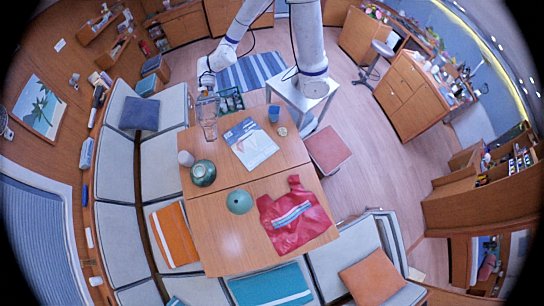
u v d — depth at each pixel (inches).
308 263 36.83
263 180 31.38
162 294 29.54
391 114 67.27
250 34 98.71
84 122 25.75
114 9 24.91
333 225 28.14
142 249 30.29
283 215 27.49
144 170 41.89
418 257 44.47
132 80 56.80
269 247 26.59
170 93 53.25
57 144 13.97
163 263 31.56
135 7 45.87
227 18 83.05
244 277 31.23
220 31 91.33
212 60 24.96
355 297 24.07
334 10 91.89
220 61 24.80
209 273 23.94
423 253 44.81
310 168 32.43
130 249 25.94
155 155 43.68
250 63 83.79
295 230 27.77
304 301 28.54
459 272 26.05
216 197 29.86
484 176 22.76
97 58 27.04
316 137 48.06
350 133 68.03
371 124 70.47
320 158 45.54
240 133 34.85
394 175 60.74
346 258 33.91
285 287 30.45
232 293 30.20
